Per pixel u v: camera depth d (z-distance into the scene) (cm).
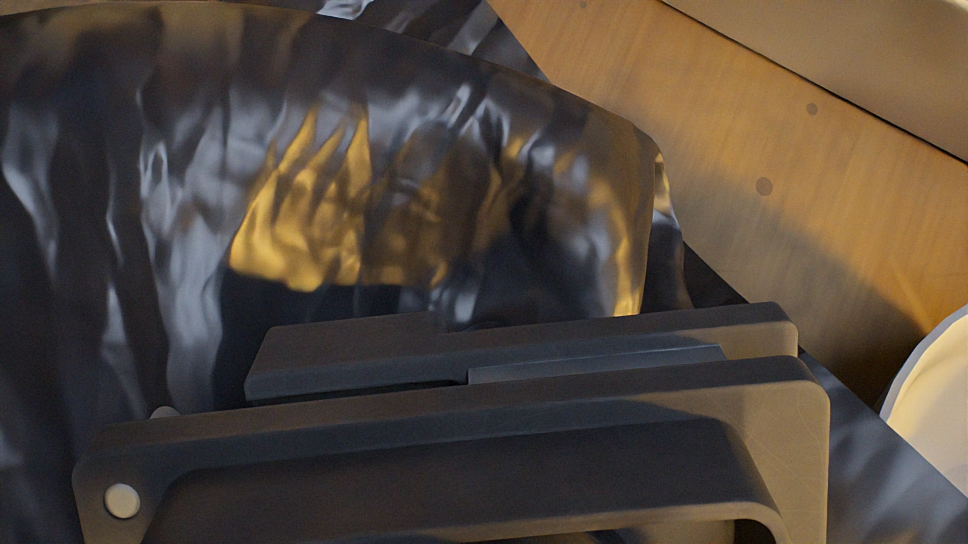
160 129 19.9
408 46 21.7
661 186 25.9
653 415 12.7
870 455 21.8
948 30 25.3
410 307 23.0
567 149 21.8
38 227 19.2
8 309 18.8
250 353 21.1
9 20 20.4
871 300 28.4
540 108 21.9
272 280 21.4
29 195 19.2
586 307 21.6
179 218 20.2
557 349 14.2
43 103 19.4
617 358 14.1
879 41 26.8
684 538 13.3
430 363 14.3
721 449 12.0
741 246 28.6
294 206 21.1
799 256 28.6
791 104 29.8
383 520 11.3
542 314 22.2
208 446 12.7
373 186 21.4
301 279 21.7
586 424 12.7
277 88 20.5
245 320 21.1
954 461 26.7
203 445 12.7
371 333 15.1
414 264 22.7
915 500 21.0
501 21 29.7
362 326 15.4
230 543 11.2
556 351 14.2
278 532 11.3
